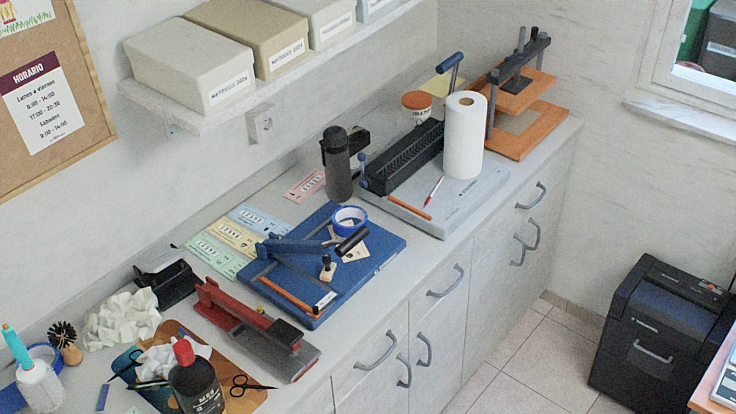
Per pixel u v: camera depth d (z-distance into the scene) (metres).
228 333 1.663
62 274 1.676
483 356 2.575
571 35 2.179
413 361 2.058
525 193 2.204
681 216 2.276
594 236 2.561
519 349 2.738
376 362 1.761
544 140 2.229
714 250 2.266
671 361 2.249
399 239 1.872
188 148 1.823
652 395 2.391
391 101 2.418
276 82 1.559
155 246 1.857
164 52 1.474
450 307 2.109
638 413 2.487
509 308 2.579
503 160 2.161
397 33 2.335
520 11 2.250
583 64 2.207
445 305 2.071
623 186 2.359
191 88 1.426
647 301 2.218
